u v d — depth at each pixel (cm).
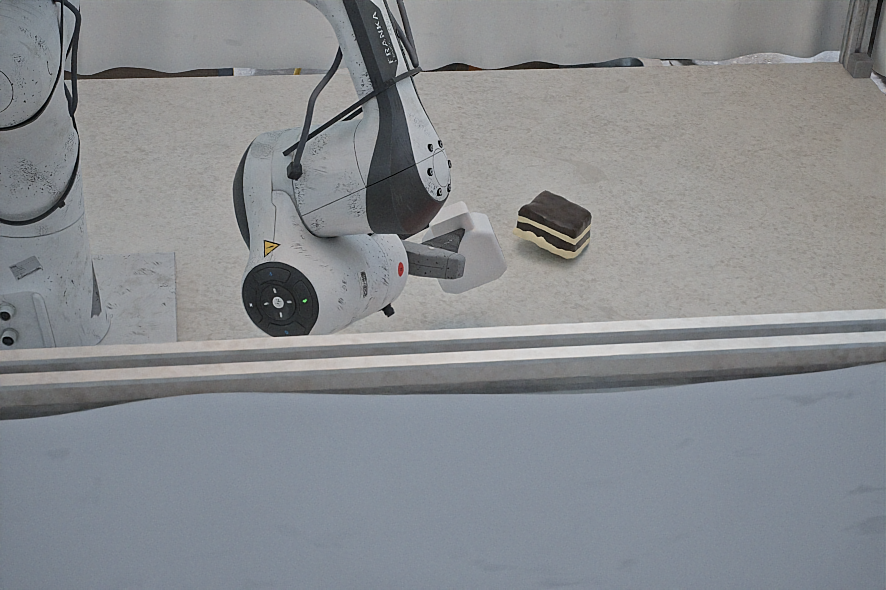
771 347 75.3
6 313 162.2
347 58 131.6
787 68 239.8
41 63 145.7
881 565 82.0
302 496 73.6
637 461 74.1
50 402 70.8
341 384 72.6
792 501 77.8
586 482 74.2
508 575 76.7
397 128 131.5
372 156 131.6
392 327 178.1
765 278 190.2
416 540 75.2
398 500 73.8
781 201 205.9
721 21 237.4
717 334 76.6
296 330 134.4
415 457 72.6
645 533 76.7
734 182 209.6
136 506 72.7
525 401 71.4
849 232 200.0
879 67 239.3
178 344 73.3
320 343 73.9
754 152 216.9
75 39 155.8
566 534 75.7
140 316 174.7
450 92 228.1
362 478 73.1
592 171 210.4
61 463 69.9
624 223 199.5
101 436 69.9
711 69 238.4
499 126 220.0
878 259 194.9
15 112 145.9
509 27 232.8
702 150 216.7
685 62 412.0
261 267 133.4
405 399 70.9
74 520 71.8
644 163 212.9
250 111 220.4
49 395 70.6
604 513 75.4
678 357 74.6
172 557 75.0
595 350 74.4
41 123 151.6
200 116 218.5
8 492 70.1
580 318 181.3
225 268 186.7
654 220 200.4
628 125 221.9
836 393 74.7
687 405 73.0
